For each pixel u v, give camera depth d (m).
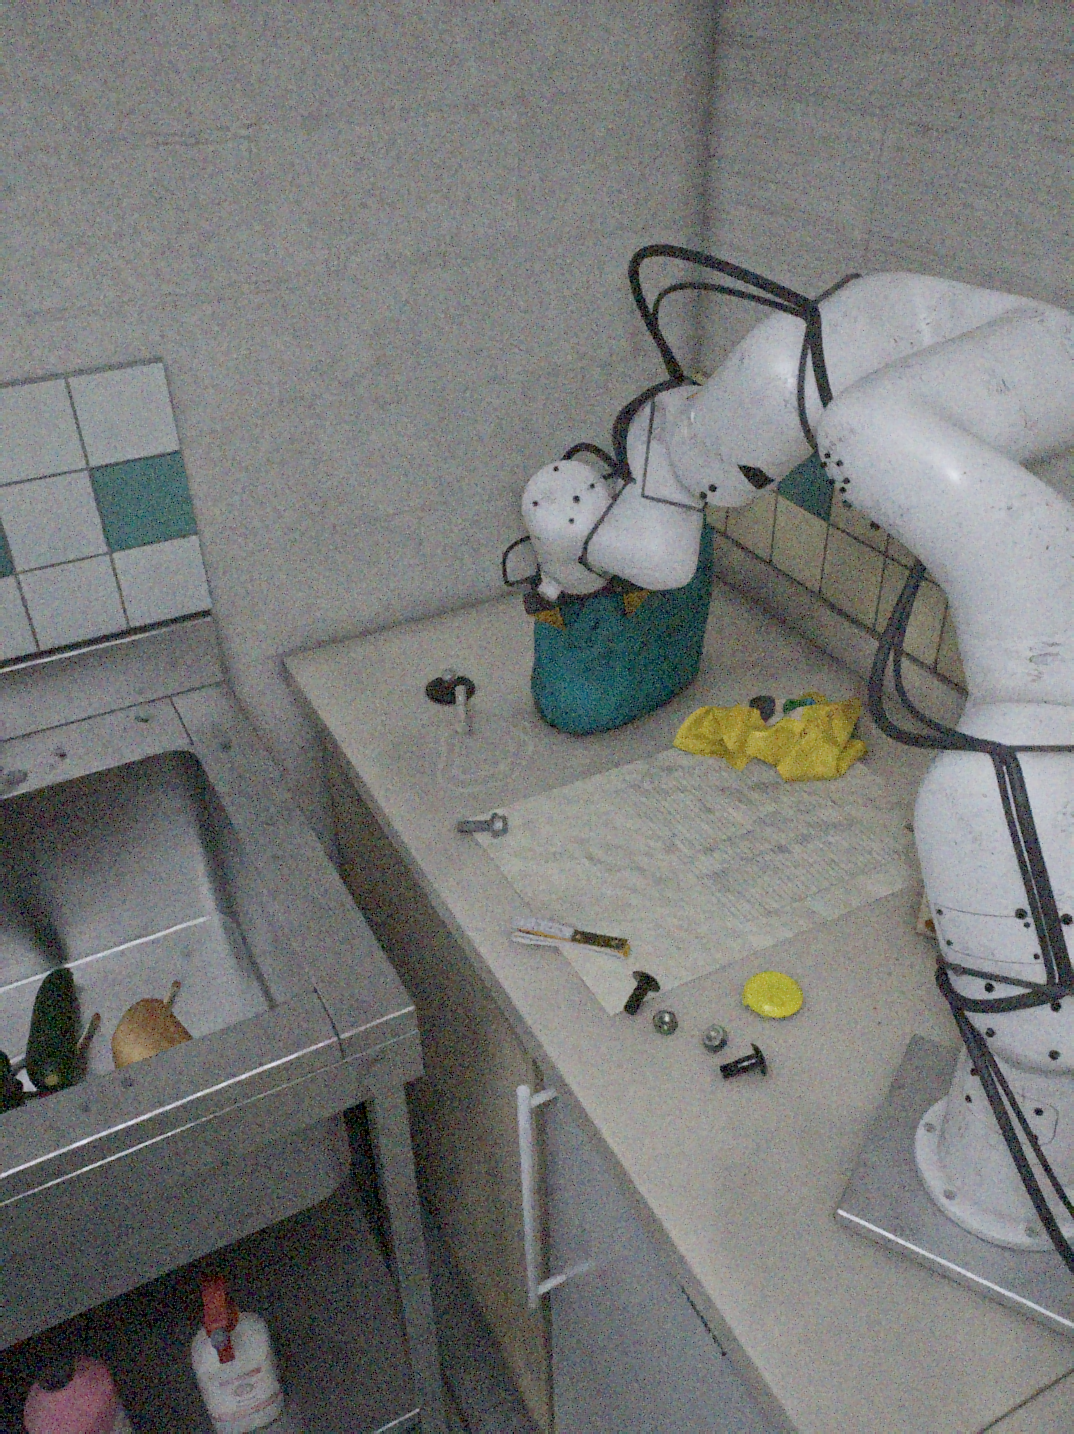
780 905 1.127
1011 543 0.606
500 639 1.544
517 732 1.371
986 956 0.644
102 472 1.298
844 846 1.194
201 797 1.394
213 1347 1.243
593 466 1.607
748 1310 0.809
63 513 1.299
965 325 0.718
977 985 0.659
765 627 1.553
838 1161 0.901
